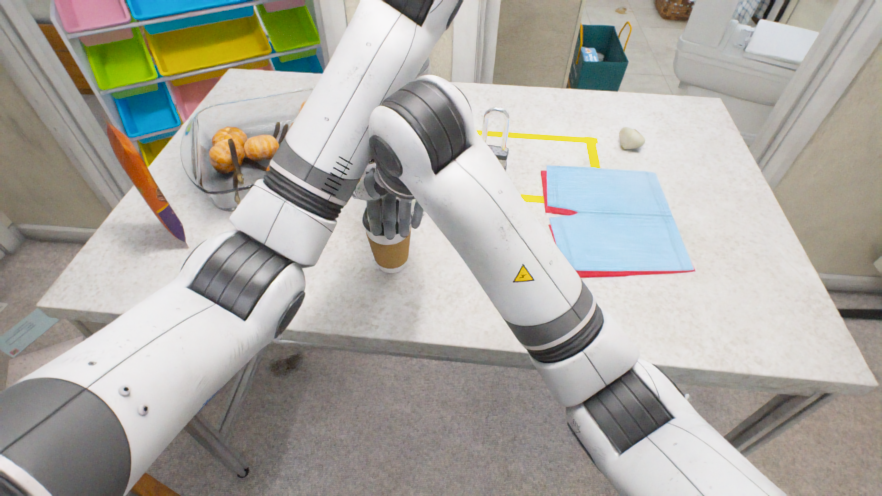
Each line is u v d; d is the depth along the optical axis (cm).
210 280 37.7
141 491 90.7
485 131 78.6
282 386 144.0
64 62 239.7
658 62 283.5
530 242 36.4
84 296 65.4
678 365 59.1
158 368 29.1
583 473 128.1
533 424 136.9
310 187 39.5
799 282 68.1
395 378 146.1
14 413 23.3
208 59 186.4
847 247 156.1
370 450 131.6
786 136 126.4
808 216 147.4
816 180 137.0
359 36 38.5
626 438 37.7
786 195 141.9
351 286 66.9
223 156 77.8
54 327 157.2
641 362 41.1
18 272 172.6
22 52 126.1
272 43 183.5
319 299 65.4
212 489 124.6
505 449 132.1
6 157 154.2
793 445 133.6
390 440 133.5
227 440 113.9
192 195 79.4
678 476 30.8
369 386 144.3
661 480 31.6
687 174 84.2
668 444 34.3
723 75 211.4
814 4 235.8
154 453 28.4
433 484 125.9
